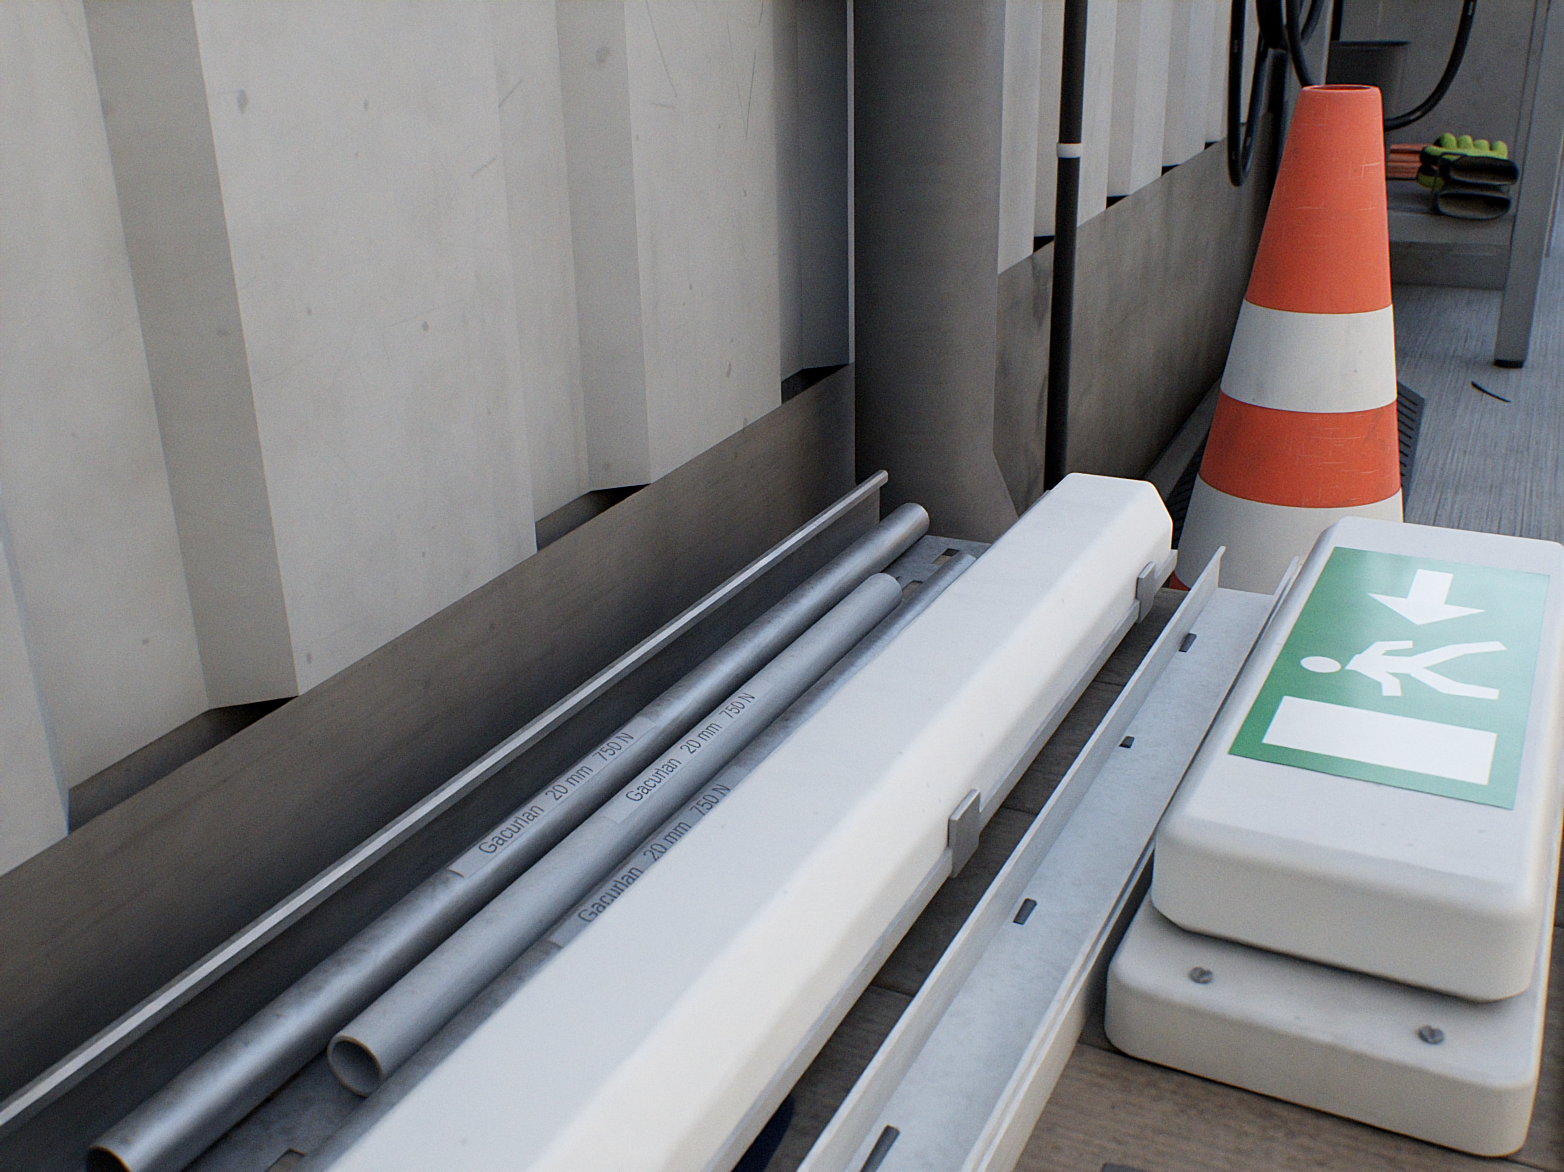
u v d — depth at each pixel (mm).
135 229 470
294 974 477
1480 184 2263
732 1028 380
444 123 567
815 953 415
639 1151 343
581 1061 352
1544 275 2896
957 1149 409
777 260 842
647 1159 344
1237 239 2248
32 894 446
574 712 591
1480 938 407
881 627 681
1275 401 986
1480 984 412
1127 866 495
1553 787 468
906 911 465
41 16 434
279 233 499
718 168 765
